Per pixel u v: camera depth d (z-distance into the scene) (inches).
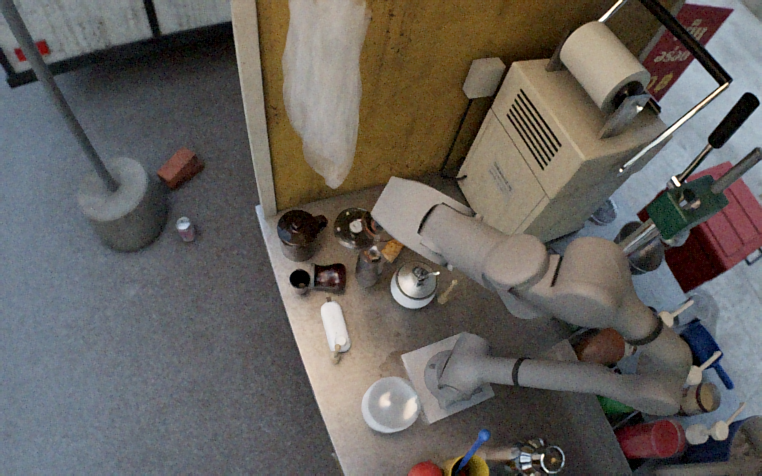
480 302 37.09
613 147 27.05
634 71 23.23
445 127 37.02
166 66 88.88
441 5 24.75
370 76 28.12
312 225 34.33
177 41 75.84
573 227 40.45
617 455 30.24
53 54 65.24
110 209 58.92
